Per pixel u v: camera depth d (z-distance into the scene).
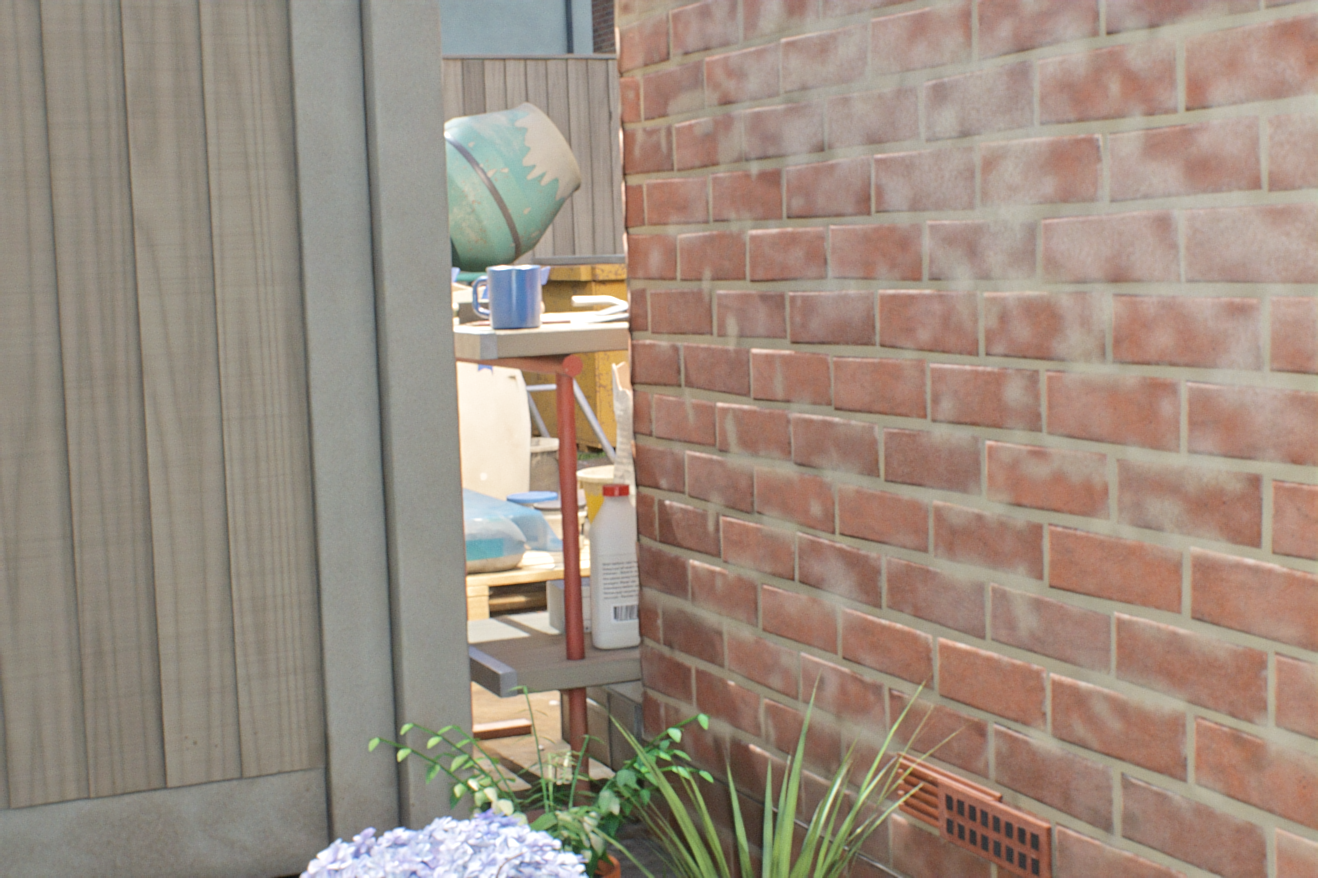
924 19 2.212
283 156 2.924
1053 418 2.036
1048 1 1.994
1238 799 1.810
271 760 2.971
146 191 2.848
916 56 2.232
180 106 2.862
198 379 2.897
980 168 2.126
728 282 2.724
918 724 2.330
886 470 2.358
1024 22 2.034
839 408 2.452
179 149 2.865
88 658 2.861
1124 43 1.891
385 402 2.952
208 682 2.931
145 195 2.848
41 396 2.818
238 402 2.916
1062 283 2.006
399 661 2.978
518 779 3.489
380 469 2.979
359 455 2.965
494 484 5.624
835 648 2.508
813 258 2.487
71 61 2.800
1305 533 1.706
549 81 10.039
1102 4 1.918
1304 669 1.718
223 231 2.892
